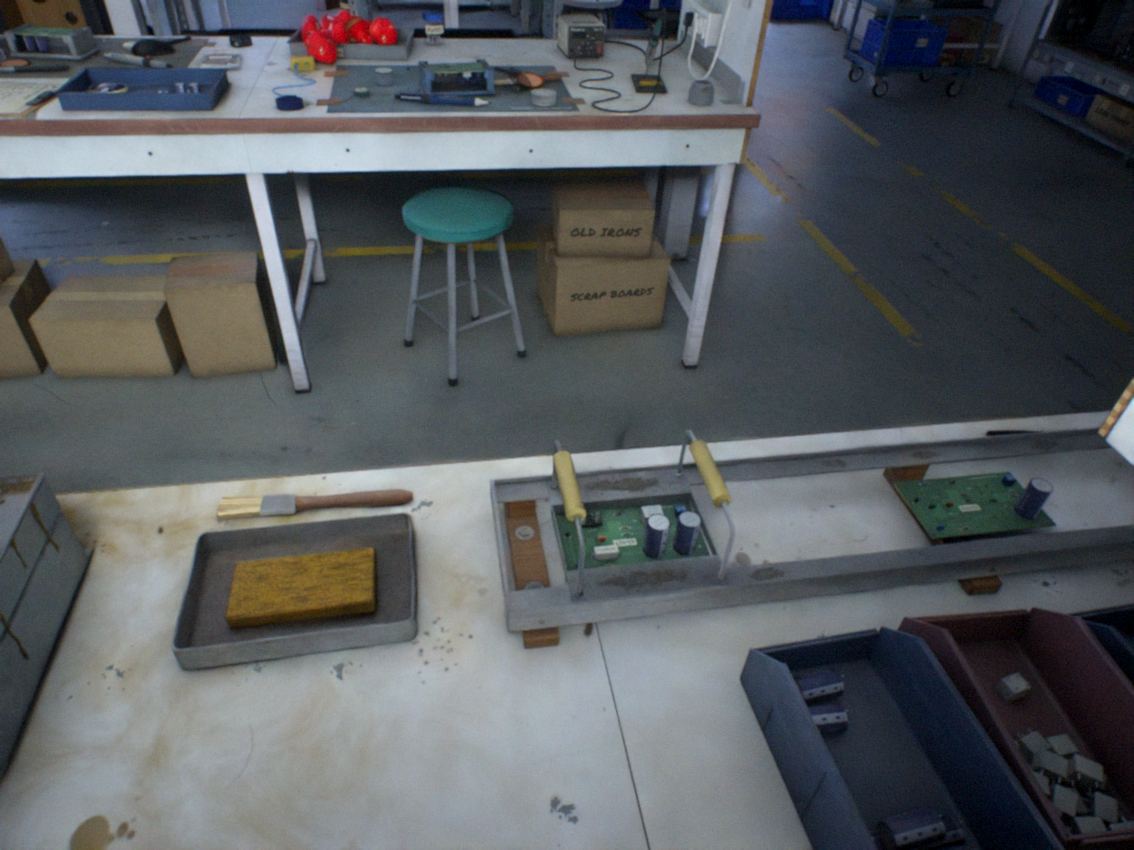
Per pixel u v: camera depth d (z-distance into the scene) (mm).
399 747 597
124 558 729
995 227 3380
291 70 1999
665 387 2333
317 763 585
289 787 570
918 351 2559
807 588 693
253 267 2187
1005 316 2769
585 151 1889
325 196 3305
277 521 775
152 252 2845
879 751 608
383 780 577
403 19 5937
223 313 2155
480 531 777
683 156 1941
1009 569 730
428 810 561
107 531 754
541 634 666
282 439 2067
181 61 2009
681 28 2356
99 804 554
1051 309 2825
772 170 3793
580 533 628
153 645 657
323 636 643
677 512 748
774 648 635
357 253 2913
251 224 3063
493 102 1862
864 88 5025
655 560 711
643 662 667
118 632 666
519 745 603
